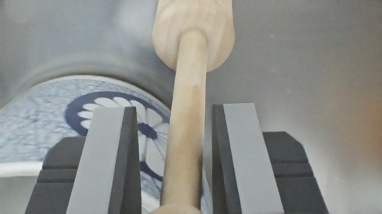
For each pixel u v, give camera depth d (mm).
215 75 194
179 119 119
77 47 192
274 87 194
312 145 204
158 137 166
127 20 187
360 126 199
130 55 193
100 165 90
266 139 104
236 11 183
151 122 171
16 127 155
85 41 191
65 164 99
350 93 193
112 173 87
